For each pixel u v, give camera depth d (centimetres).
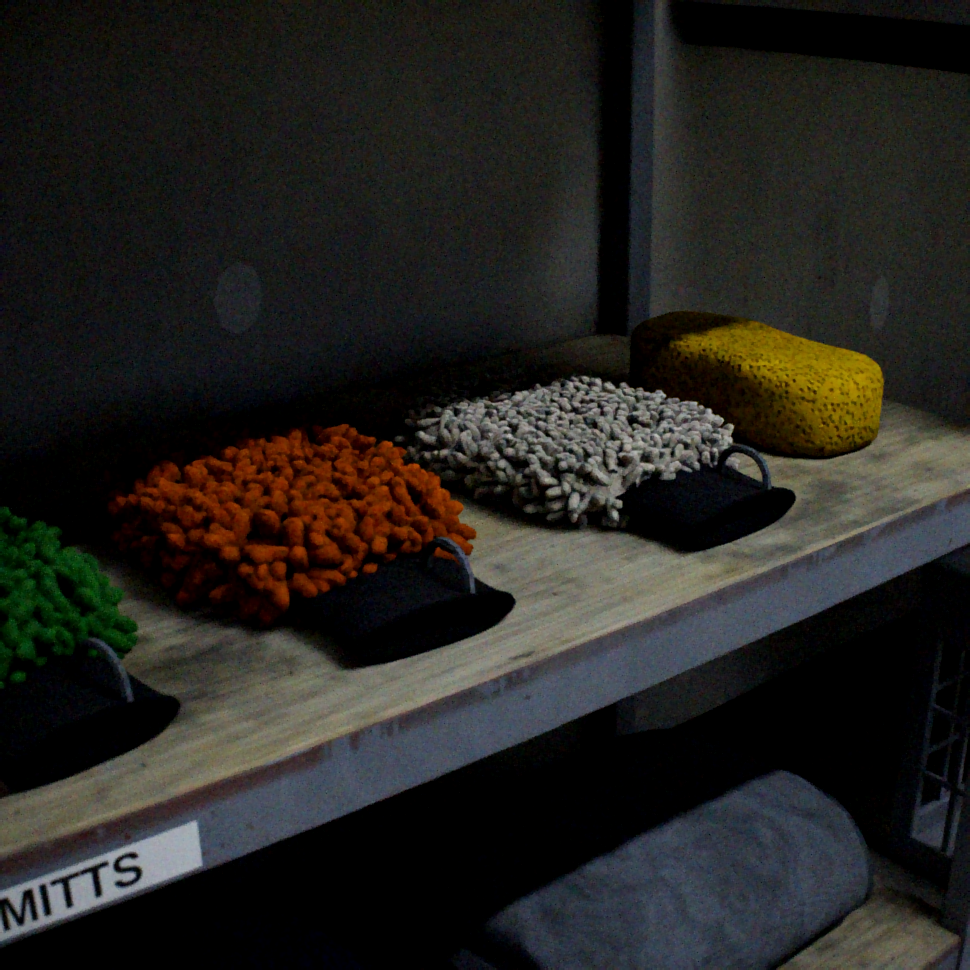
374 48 113.9
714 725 165.6
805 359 106.2
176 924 123.5
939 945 119.7
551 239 131.3
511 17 121.7
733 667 165.5
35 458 104.3
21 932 59.4
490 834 112.6
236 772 65.3
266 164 110.5
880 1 115.7
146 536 83.5
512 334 131.2
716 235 145.2
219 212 109.0
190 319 109.9
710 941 106.3
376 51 114.1
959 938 120.7
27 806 61.5
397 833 138.1
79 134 99.8
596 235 134.7
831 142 153.3
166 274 107.5
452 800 141.7
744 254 148.6
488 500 96.8
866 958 118.6
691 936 105.4
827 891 115.2
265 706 70.7
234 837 65.9
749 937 108.8
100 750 65.7
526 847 111.2
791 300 155.4
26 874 59.0
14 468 103.4
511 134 125.2
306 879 130.2
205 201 108.0
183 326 109.7
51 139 98.5
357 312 119.8
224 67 105.8
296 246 114.3
